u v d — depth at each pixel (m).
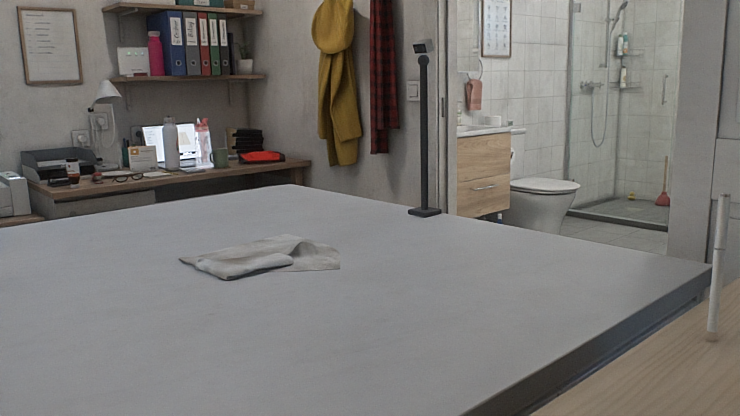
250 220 1.452
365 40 2.755
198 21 3.065
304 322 0.821
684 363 0.501
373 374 0.670
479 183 3.584
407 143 2.650
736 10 1.538
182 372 0.684
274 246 1.207
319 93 2.848
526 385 0.657
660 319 0.934
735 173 1.589
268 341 0.763
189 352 0.736
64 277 1.042
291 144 3.345
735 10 1.540
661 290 0.907
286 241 1.244
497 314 0.832
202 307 0.886
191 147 3.277
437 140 2.506
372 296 0.915
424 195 1.456
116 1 2.906
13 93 2.810
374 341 0.755
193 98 3.408
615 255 1.092
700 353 0.518
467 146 3.465
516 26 4.311
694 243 1.706
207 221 1.452
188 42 3.044
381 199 2.839
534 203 3.891
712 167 1.637
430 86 2.477
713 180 1.639
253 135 3.407
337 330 0.792
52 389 0.649
